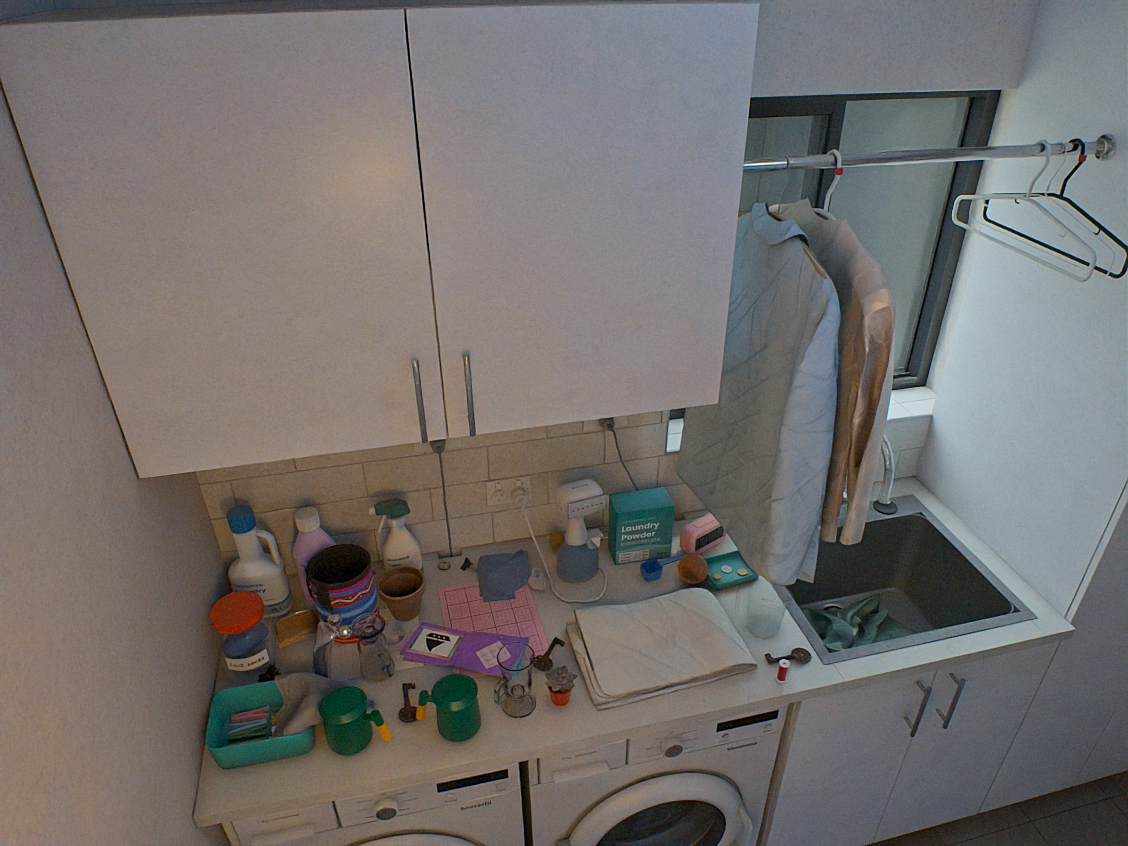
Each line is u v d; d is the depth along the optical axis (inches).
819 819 80.03
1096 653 76.42
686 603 71.90
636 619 70.37
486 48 46.02
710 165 53.10
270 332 51.80
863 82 66.34
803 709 68.79
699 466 76.90
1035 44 67.32
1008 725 79.53
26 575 37.88
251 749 58.65
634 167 51.92
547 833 70.65
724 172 53.60
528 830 74.43
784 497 58.61
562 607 74.43
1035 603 74.38
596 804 70.67
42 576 39.48
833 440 60.19
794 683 66.55
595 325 57.36
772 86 64.68
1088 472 68.12
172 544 60.93
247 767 59.72
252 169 46.37
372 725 63.08
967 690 73.92
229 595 65.97
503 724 63.17
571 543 75.91
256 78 43.94
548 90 48.09
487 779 64.07
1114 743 88.13
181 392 52.44
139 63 42.16
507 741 61.80
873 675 67.25
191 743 58.73
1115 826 91.96
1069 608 72.28
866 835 84.55
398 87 45.98
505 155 49.52
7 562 36.29
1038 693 77.64
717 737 68.85
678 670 67.07
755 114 71.88
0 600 35.22
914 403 90.26
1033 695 77.59
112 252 46.84
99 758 42.96
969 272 84.13
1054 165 67.26
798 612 73.57
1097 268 60.92
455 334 55.08
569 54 47.29
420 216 50.23
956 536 83.03
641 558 79.68
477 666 67.40
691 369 61.39
